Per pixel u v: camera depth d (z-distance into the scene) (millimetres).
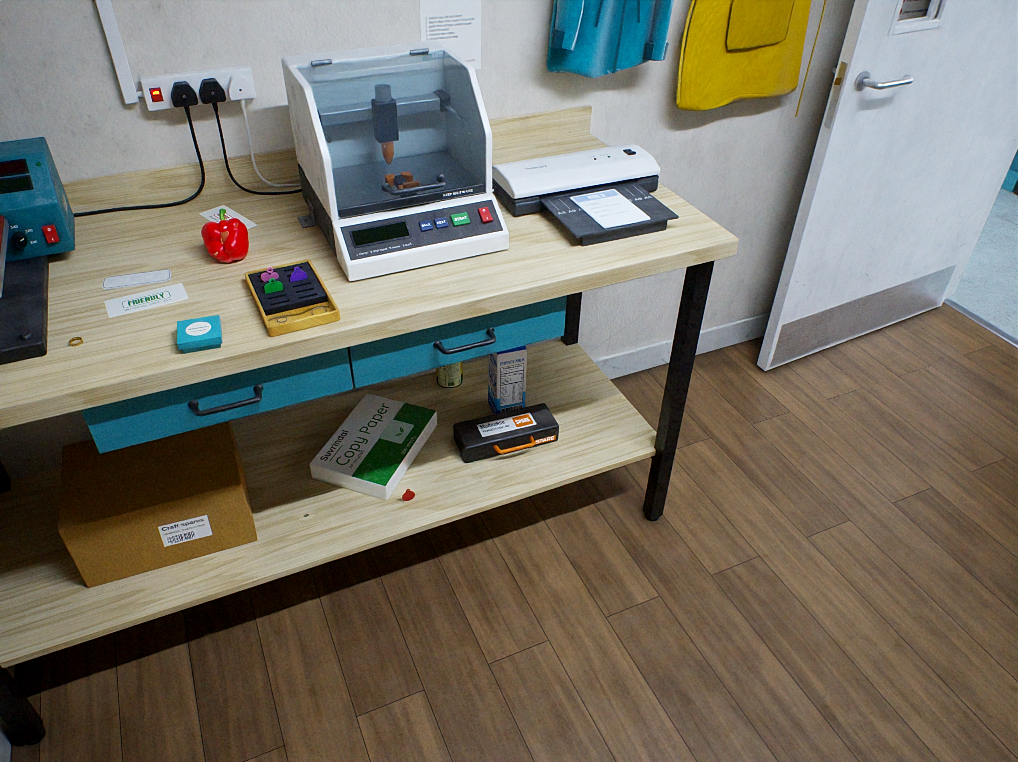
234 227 1481
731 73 2098
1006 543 2147
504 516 2197
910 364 2788
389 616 1935
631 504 2240
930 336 2928
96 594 1672
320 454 1944
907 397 2641
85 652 1845
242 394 1364
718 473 2343
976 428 2521
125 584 1693
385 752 1669
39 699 1752
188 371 1262
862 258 2628
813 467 2370
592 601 1978
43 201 1416
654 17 1883
